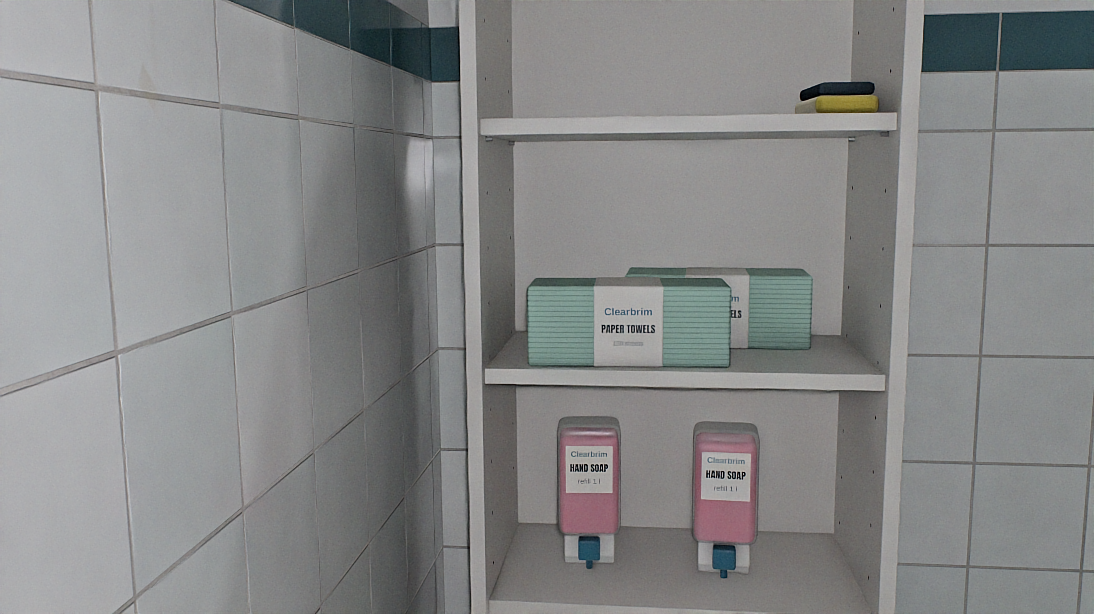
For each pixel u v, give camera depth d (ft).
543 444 4.359
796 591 3.675
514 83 4.135
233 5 2.242
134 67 1.817
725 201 4.105
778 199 4.078
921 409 4.198
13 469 1.481
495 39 3.685
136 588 1.841
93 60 1.689
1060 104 3.950
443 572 4.574
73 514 1.636
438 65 4.222
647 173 4.126
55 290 1.583
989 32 3.942
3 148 1.453
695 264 4.159
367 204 3.307
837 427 4.192
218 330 2.178
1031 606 4.271
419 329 4.062
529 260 4.241
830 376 3.348
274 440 2.508
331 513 2.961
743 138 3.954
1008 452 4.183
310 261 2.760
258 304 2.406
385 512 3.565
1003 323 4.105
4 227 1.457
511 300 4.161
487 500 3.591
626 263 4.194
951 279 4.103
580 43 4.078
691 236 4.144
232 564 2.261
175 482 1.987
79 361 1.652
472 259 3.395
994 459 4.194
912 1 3.101
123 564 1.793
